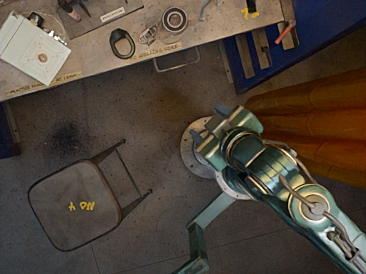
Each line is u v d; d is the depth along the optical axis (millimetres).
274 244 1721
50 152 1715
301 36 739
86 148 1710
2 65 785
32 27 680
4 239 1750
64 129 1705
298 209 335
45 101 1699
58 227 1117
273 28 907
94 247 1742
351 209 1702
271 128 1684
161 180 1712
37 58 706
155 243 1734
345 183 1694
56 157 1716
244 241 1724
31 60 695
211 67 1671
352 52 1652
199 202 1716
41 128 1708
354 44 1650
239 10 766
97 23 764
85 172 1102
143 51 775
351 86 1663
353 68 1657
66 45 729
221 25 769
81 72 782
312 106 1673
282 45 789
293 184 352
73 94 1694
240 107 474
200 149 474
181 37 772
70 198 1111
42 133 1710
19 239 1748
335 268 1723
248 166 373
